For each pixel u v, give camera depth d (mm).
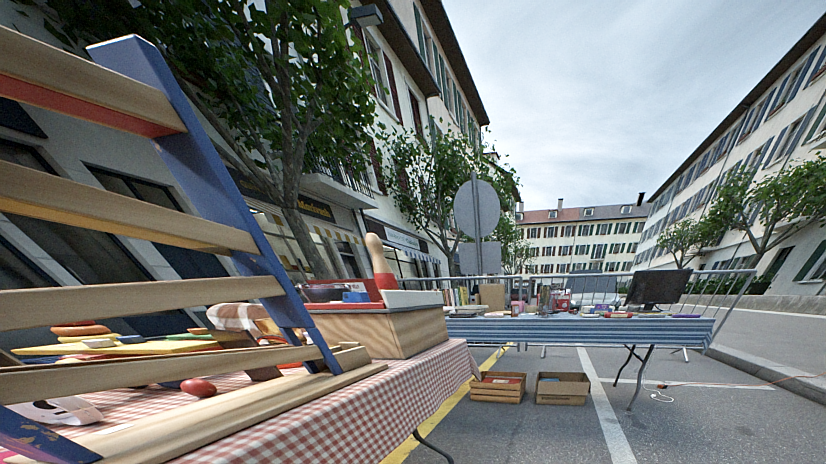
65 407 241
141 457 193
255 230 261
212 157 223
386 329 469
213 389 337
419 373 510
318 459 302
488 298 1812
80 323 443
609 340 1350
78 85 162
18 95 160
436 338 654
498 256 3237
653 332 1285
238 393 320
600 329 1318
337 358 384
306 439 283
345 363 400
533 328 1373
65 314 170
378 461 416
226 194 238
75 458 180
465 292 1816
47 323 165
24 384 160
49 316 165
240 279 258
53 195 160
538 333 1389
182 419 253
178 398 338
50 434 169
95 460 188
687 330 1252
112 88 174
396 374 435
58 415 262
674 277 1471
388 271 515
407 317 505
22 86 153
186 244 235
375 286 2077
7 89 155
